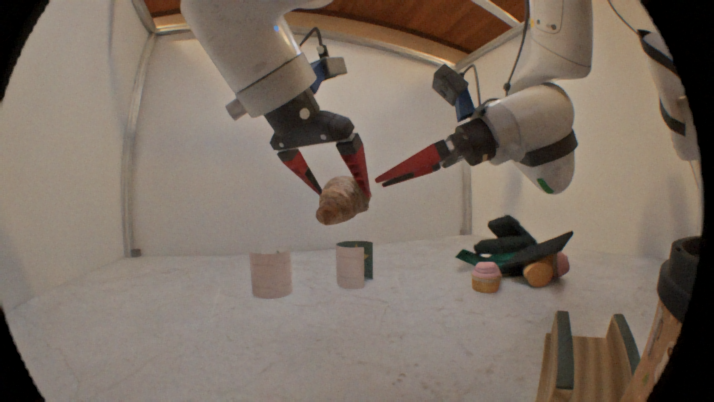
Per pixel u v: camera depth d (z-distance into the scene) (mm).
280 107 193
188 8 119
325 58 230
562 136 209
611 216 451
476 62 955
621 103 366
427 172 305
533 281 369
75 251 352
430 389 175
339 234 891
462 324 289
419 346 251
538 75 204
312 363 227
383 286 471
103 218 497
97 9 255
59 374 73
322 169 870
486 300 353
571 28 130
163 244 682
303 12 1605
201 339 250
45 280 217
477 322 287
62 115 275
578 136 553
